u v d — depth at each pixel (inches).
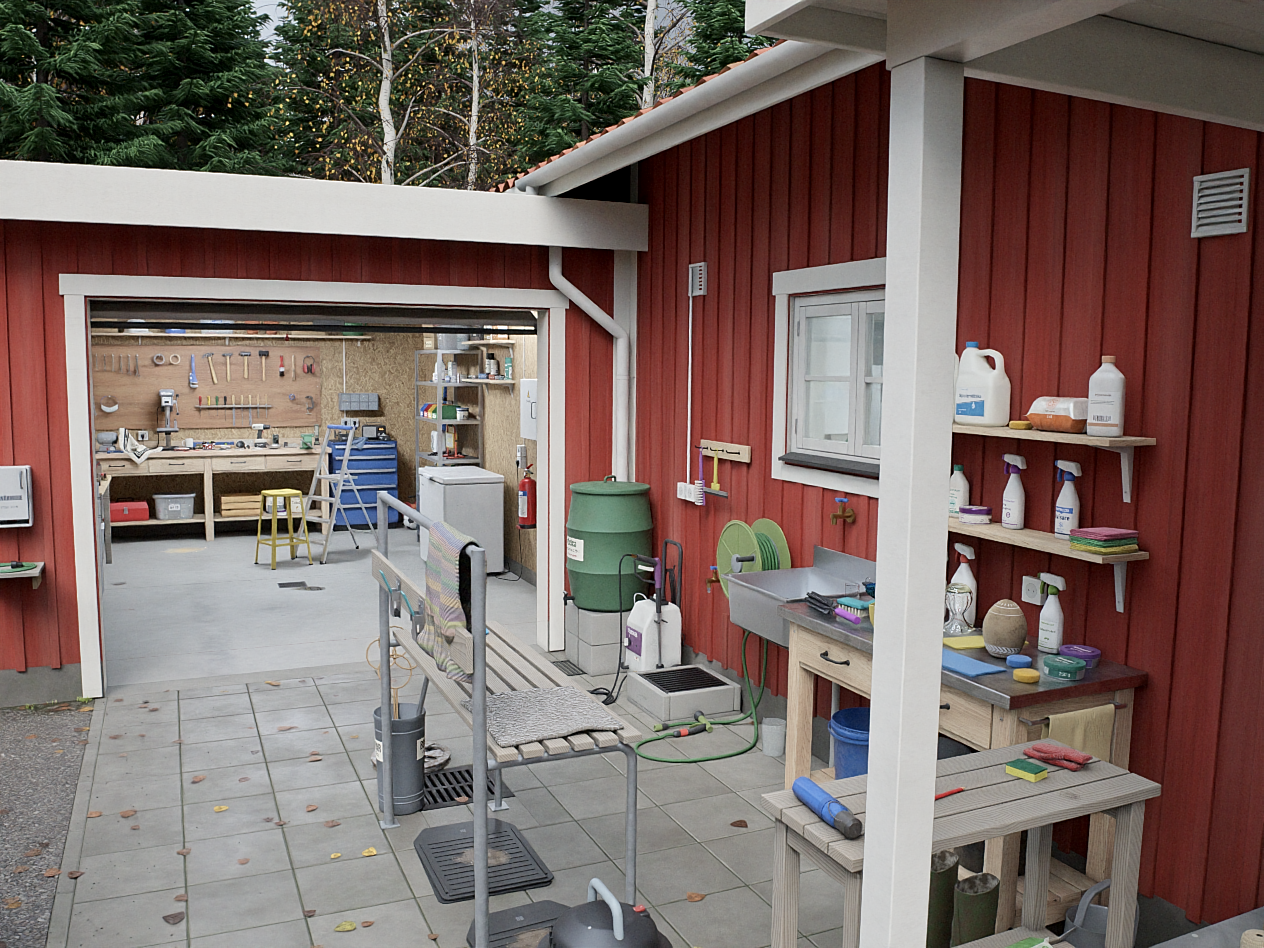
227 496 419.44
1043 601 134.19
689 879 140.73
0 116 609.59
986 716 116.25
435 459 374.21
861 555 170.98
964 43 64.91
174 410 413.27
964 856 126.56
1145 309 119.01
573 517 235.32
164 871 139.96
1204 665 113.93
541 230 230.65
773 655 197.24
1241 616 109.63
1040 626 129.08
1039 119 133.12
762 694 202.61
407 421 453.62
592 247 236.01
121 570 343.76
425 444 457.91
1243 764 109.70
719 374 213.96
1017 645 124.55
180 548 386.13
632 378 252.27
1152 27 77.47
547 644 252.82
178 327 219.38
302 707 209.81
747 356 202.36
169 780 171.11
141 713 203.81
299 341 431.60
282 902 132.72
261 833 152.51
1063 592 132.54
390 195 216.41
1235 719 110.51
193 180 200.52
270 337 426.68
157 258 208.79
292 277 220.04
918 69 68.18
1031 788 94.21
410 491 457.26
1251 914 96.31
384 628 152.50
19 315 199.51
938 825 86.54
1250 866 108.44
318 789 169.04
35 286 199.69
